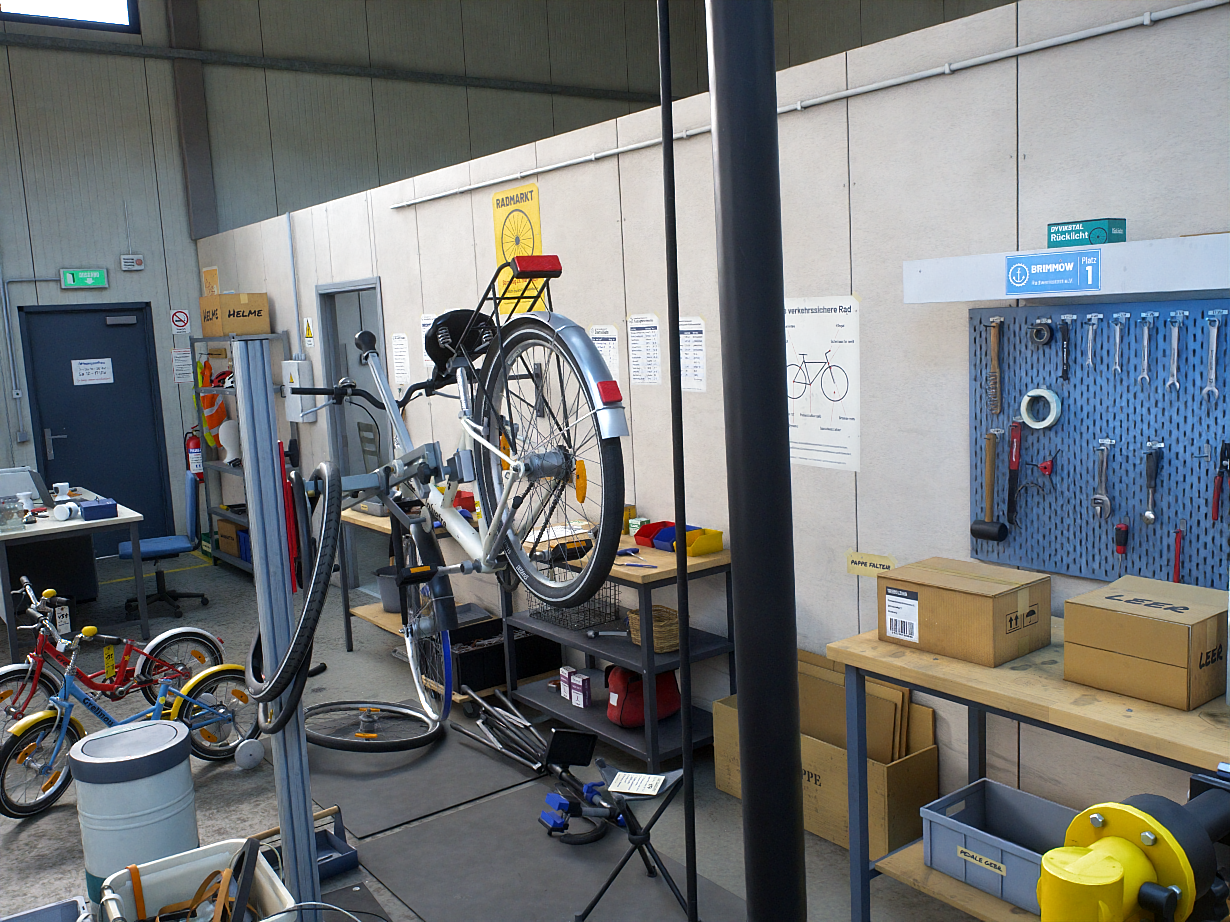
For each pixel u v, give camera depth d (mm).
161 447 9336
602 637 4465
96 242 8914
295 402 7655
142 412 9272
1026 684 2654
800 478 3980
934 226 3388
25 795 4208
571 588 2390
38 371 8782
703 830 3834
